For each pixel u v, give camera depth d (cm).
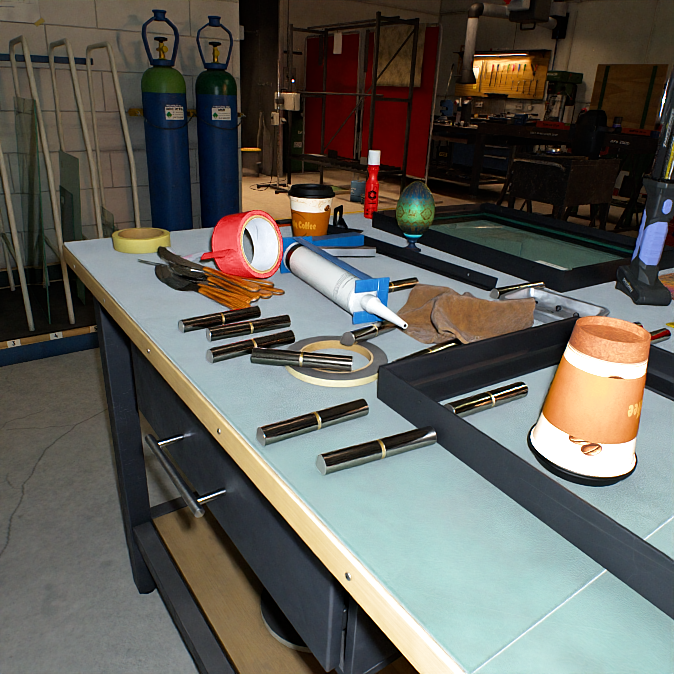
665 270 102.6
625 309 81.0
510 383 57.7
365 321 70.8
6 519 152.8
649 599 32.4
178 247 101.4
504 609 31.6
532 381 58.3
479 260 99.7
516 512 39.4
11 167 277.3
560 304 79.1
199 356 60.2
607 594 32.9
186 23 300.6
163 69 281.4
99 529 151.4
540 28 889.7
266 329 66.7
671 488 42.5
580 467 41.7
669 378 58.6
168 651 119.0
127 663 115.9
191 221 319.0
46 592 131.3
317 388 54.9
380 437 47.4
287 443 46.0
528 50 893.9
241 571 112.5
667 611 31.5
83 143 292.6
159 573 111.3
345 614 51.5
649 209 81.8
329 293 74.0
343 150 759.2
